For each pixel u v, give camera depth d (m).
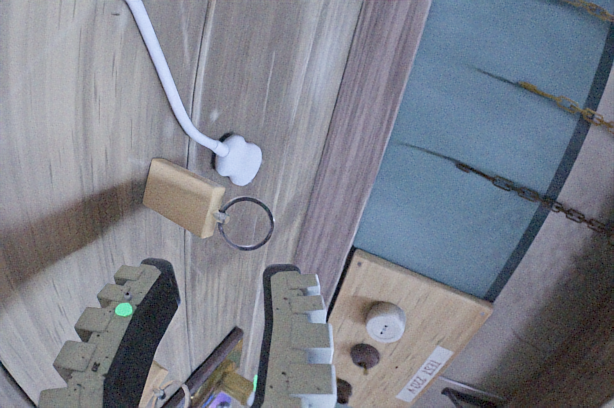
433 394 0.564
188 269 0.232
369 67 0.388
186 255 0.225
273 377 0.065
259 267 0.389
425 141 0.412
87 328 0.067
